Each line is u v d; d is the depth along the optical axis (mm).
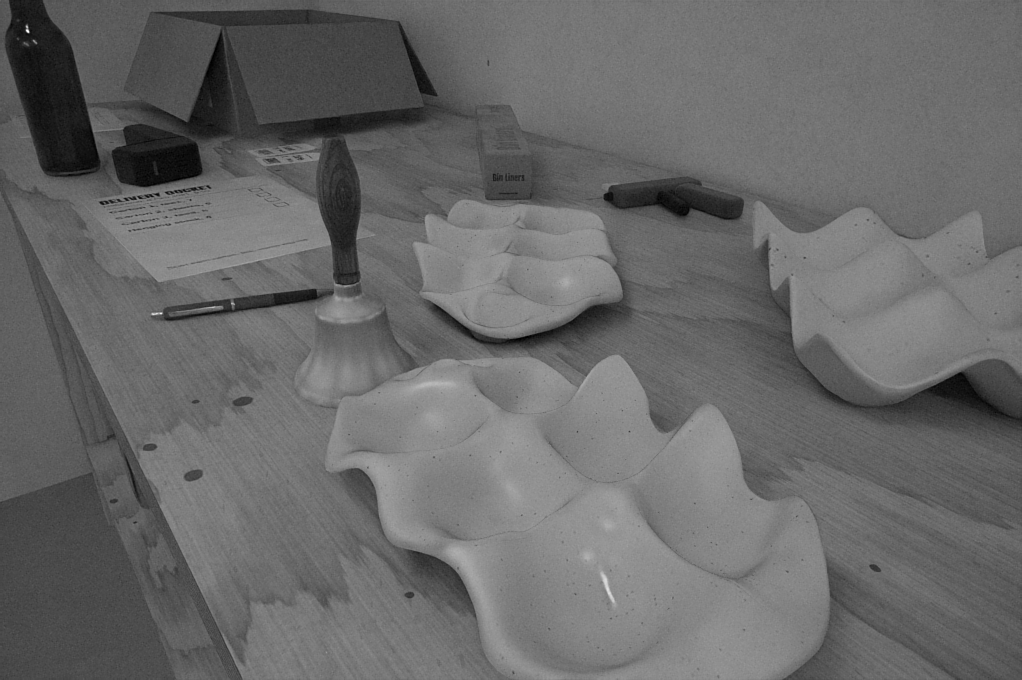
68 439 1783
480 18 1271
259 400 467
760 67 868
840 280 585
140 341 537
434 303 578
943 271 643
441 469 362
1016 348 491
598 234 660
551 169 1008
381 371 468
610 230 778
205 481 394
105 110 1332
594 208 848
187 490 387
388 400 427
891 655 301
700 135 963
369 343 462
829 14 787
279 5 1704
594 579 319
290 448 421
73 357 1493
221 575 334
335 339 457
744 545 343
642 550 314
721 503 362
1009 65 670
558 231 735
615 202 848
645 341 548
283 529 361
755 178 913
